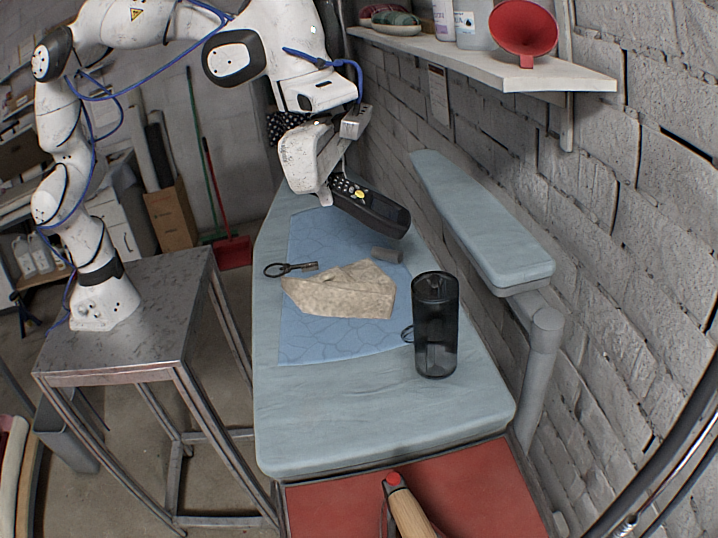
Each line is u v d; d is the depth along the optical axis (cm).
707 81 30.8
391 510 45.5
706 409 40.0
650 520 49.8
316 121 62.4
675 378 48.0
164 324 92.0
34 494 125.4
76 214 78.2
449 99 120.5
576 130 64.1
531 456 108.9
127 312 95.6
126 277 96.9
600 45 49.5
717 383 12.7
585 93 58.2
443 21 75.7
